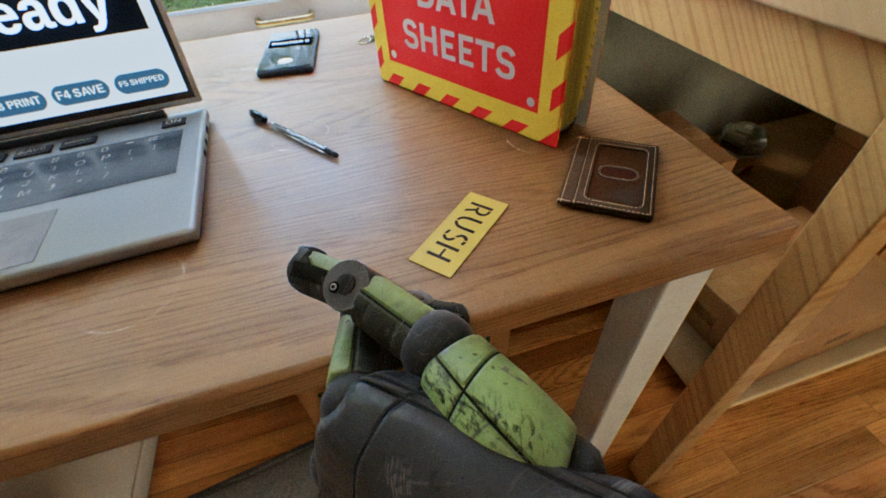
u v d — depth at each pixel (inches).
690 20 18.83
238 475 18.95
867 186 13.49
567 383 39.80
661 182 13.85
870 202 13.52
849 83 13.67
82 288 11.96
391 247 12.42
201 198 14.16
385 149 16.24
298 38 24.57
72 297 11.74
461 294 11.03
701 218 12.54
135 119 17.59
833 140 32.50
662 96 44.08
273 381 9.75
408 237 12.68
